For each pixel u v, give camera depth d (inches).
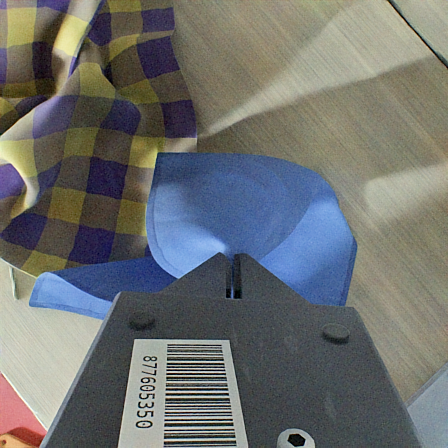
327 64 15.63
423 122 15.52
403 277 14.99
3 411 18.96
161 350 3.77
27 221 14.71
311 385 3.51
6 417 18.94
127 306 4.42
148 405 3.17
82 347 14.50
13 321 14.52
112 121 14.33
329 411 3.25
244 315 4.41
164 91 14.85
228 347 3.88
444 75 15.71
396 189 15.27
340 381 3.57
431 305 14.93
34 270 13.89
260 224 9.95
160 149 15.10
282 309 4.57
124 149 15.00
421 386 14.67
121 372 3.50
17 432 18.90
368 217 15.15
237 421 3.08
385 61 15.70
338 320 4.44
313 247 14.95
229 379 3.49
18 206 14.33
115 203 14.77
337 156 15.33
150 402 3.20
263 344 3.98
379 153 15.38
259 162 12.70
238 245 8.21
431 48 15.87
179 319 4.26
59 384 14.37
